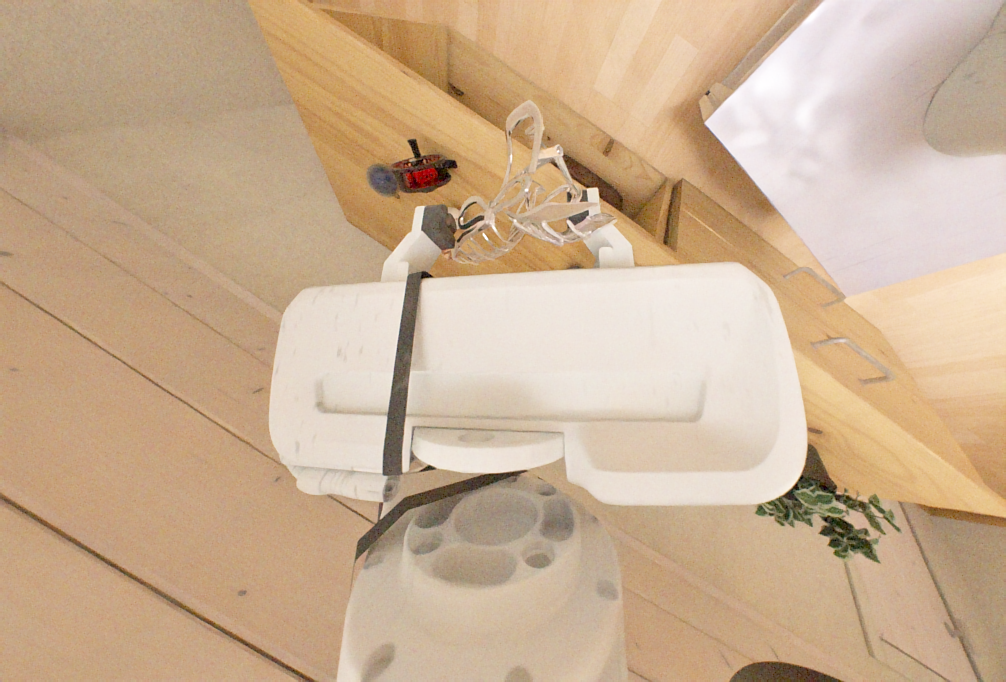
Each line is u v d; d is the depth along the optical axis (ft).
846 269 1.100
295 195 2.129
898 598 2.436
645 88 1.746
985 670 2.349
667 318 0.234
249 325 1.409
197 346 1.093
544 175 1.013
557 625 0.164
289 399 0.268
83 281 1.022
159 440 0.740
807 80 0.778
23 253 0.966
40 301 0.860
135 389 0.813
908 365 2.252
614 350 0.234
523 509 0.297
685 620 1.389
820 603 2.073
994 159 0.713
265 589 0.616
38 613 0.428
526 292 0.261
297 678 0.534
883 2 0.626
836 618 2.058
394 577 0.203
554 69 1.905
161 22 1.741
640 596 1.369
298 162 2.320
